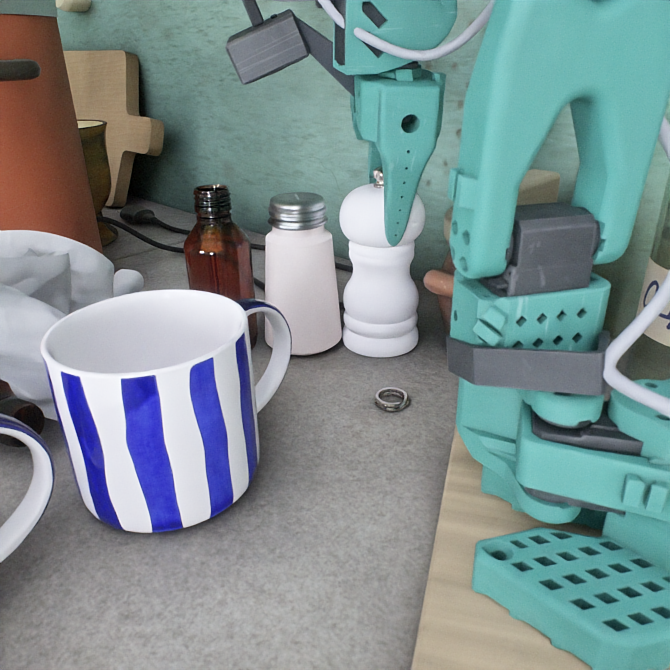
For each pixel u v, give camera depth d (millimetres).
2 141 408
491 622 209
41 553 264
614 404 206
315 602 238
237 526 277
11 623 232
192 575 252
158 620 232
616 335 448
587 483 205
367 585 245
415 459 318
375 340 415
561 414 204
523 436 211
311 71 574
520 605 206
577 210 213
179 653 219
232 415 264
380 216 375
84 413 241
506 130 181
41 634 228
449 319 399
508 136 182
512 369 208
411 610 234
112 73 783
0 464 321
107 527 277
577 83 179
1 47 395
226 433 263
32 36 417
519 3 165
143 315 310
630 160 197
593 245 213
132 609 237
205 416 251
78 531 276
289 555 260
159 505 258
